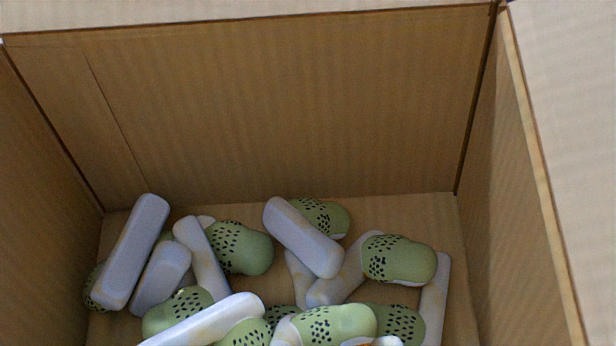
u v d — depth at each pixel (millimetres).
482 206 335
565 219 227
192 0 287
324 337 314
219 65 308
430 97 332
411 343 340
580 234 223
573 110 243
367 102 333
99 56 301
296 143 360
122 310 378
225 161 372
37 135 327
